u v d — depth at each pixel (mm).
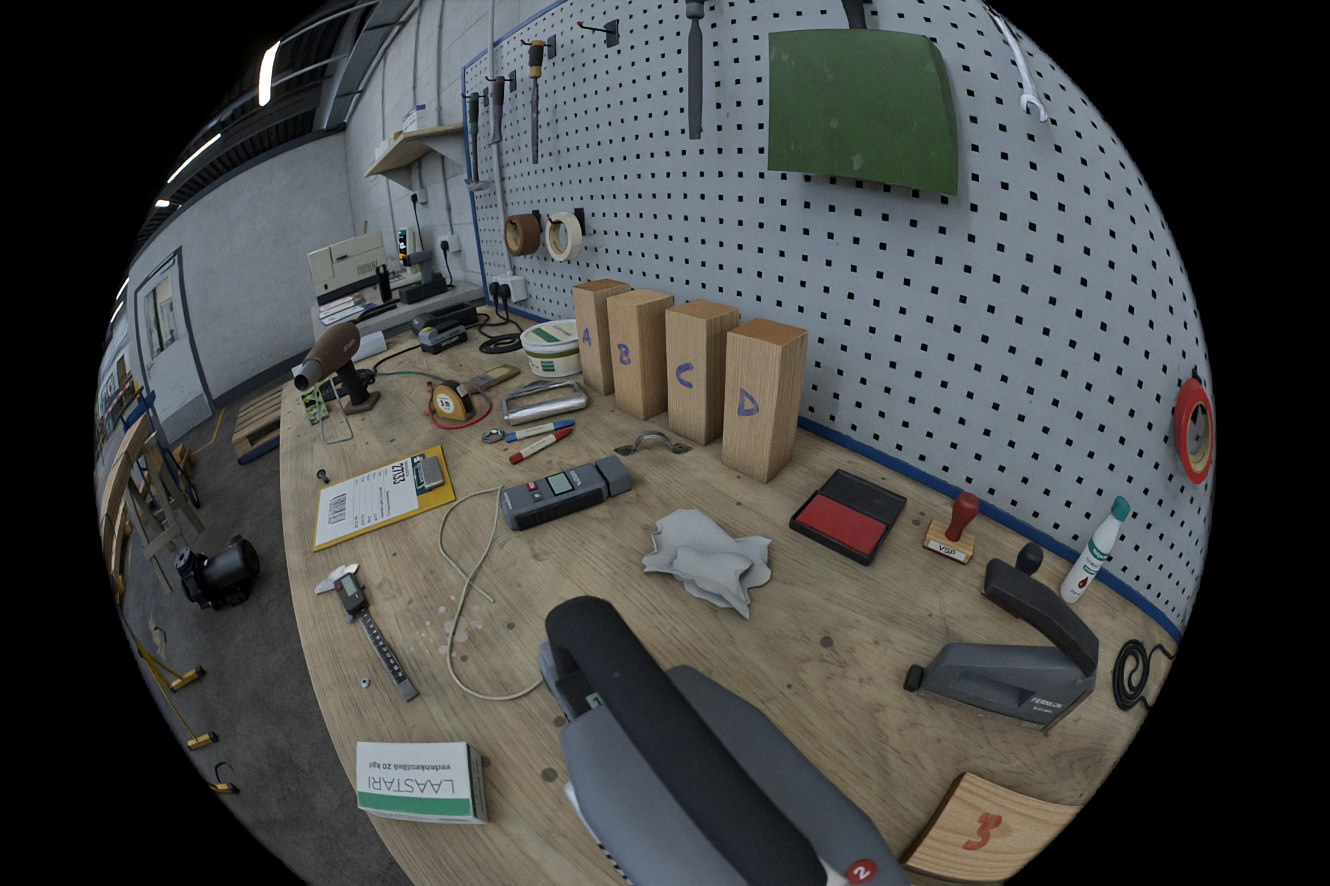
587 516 560
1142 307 225
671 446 668
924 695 318
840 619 411
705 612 433
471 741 314
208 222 2239
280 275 3307
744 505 564
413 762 260
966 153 333
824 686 351
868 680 349
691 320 583
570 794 219
